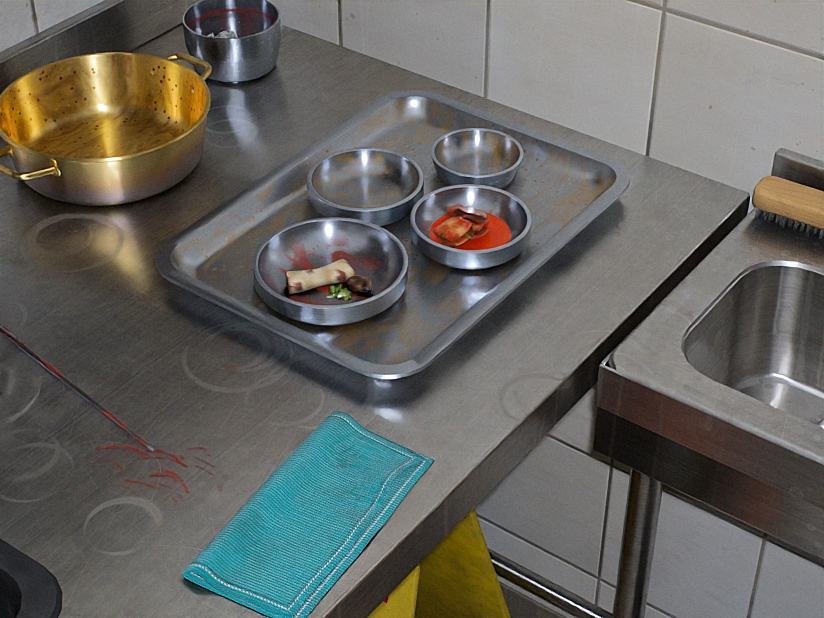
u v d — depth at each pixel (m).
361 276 1.317
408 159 1.448
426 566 1.866
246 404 1.210
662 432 1.244
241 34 1.680
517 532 1.978
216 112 1.574
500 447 1.178
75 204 1.437
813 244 1.384
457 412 1.203
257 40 1.588
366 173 1.463
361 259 1.352
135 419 1.196
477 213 1.386
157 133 1.537
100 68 1.544
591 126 1.558
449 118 1.544
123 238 1.393
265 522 1.099
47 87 1.526
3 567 1.065
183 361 1.253
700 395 1.214
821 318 1.372
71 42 1.598
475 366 1.248
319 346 1.234
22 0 1.545
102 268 1.356
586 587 1.949
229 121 1.560
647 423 1.249
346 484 1.134
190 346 1.268
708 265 1.355
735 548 1.746
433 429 1.187
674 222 1.416
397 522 1.107
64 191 1.415
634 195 1.452
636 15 1.456
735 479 1.224
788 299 1.380
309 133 1.541
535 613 2.034
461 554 1.768
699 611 1.839
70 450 1.167
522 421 1.196
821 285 1.357
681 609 1.858
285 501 1.116
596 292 1.329
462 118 1.536
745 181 1.477
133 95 1.560
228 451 1.167
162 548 1.086
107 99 1.561
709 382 1.229
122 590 1.055
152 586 1.058
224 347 1.267
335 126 1.553
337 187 1.445
